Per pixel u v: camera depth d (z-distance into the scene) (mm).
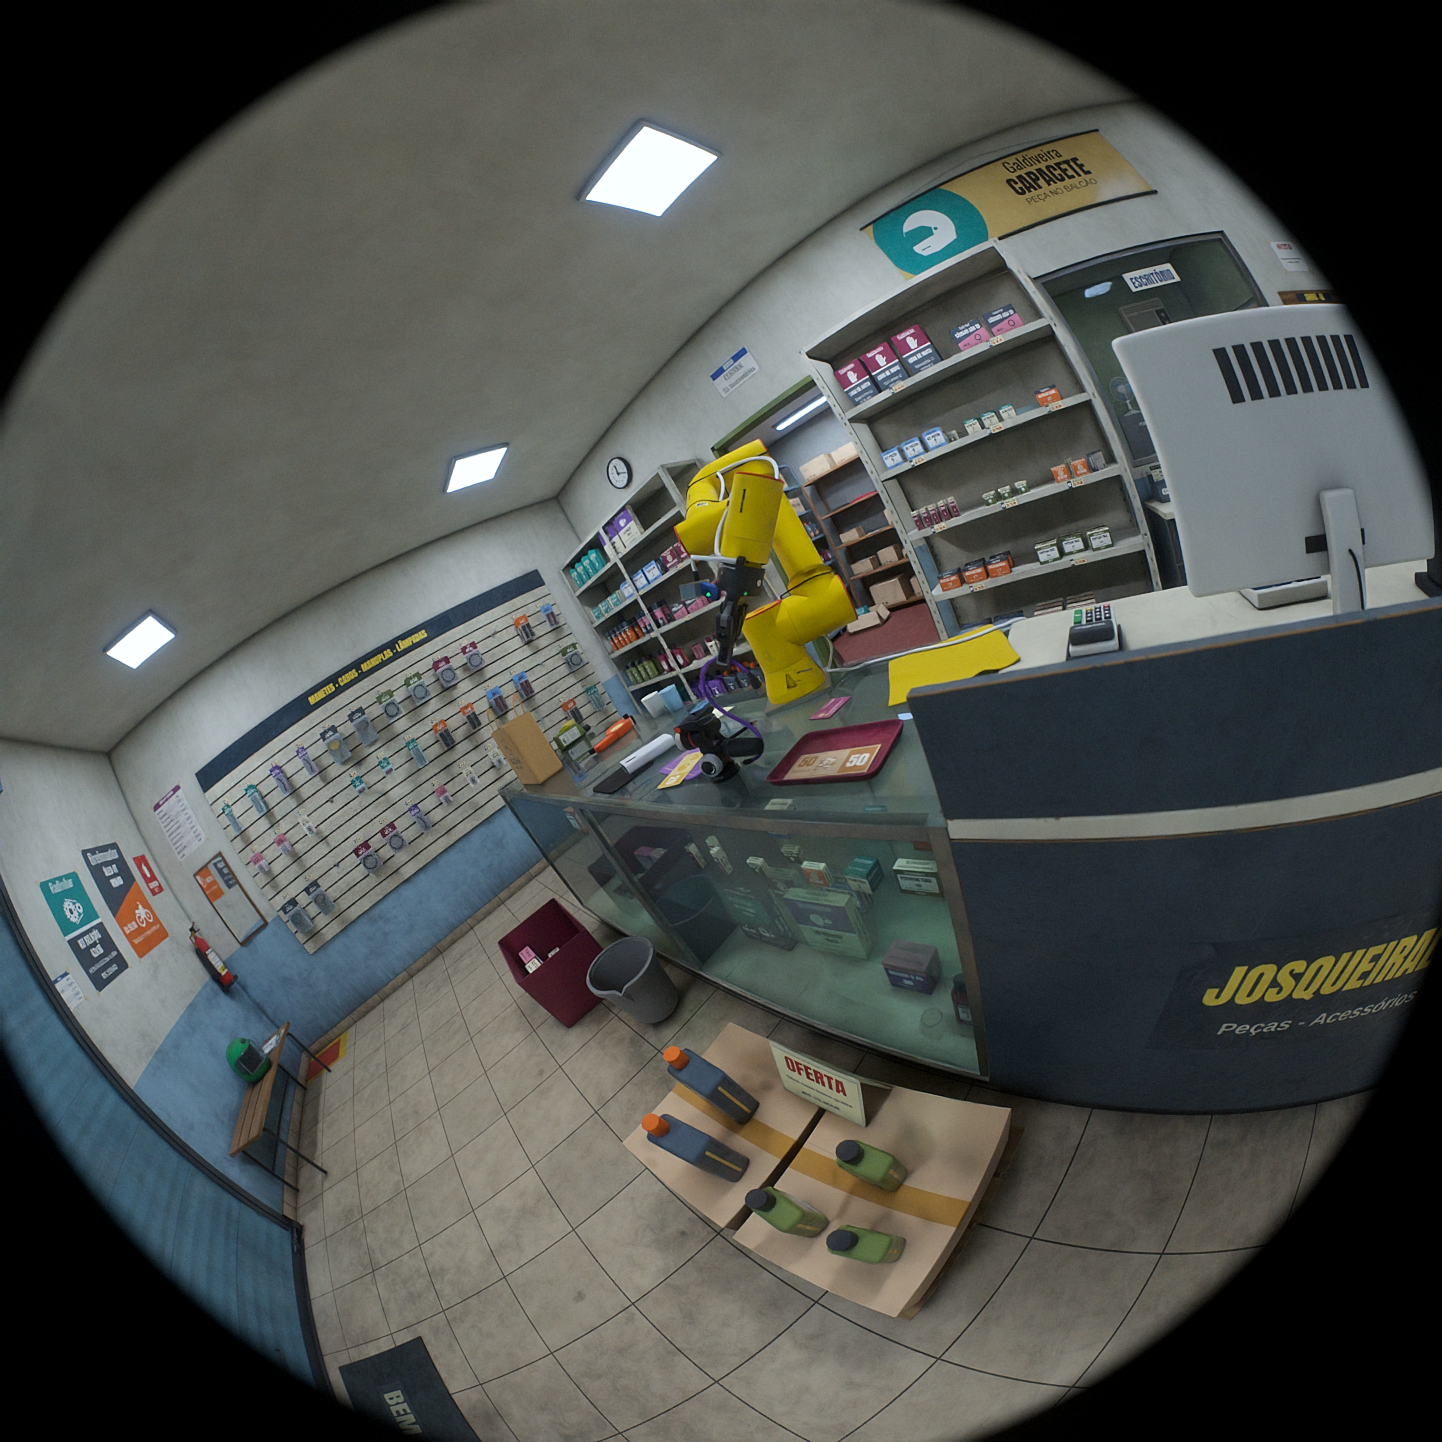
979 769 365
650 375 2360
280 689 2227
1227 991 193
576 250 1006
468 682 3146
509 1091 1305
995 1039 542
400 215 456
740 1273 467
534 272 1037
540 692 3510
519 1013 1788
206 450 698
